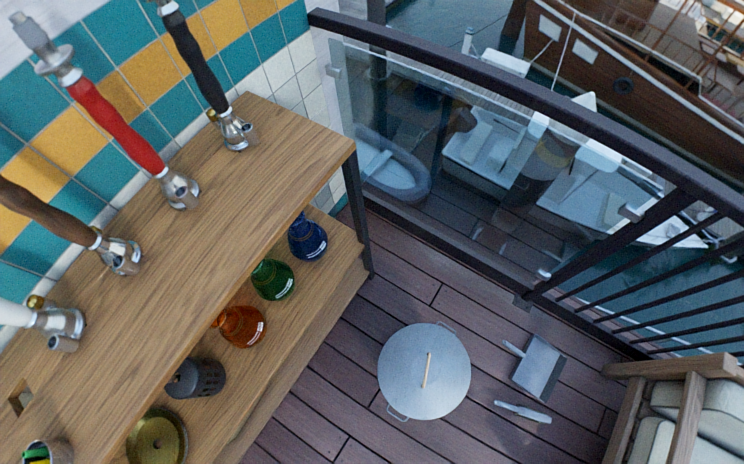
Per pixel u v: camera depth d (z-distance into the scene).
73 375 0.410
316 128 0.653
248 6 0.606
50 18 0.320
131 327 0.454
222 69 0.641
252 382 0.875
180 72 0.557
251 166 0.607
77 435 0.367
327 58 0.952
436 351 1.017
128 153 0.422
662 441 0.829
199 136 0.649
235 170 0.603
